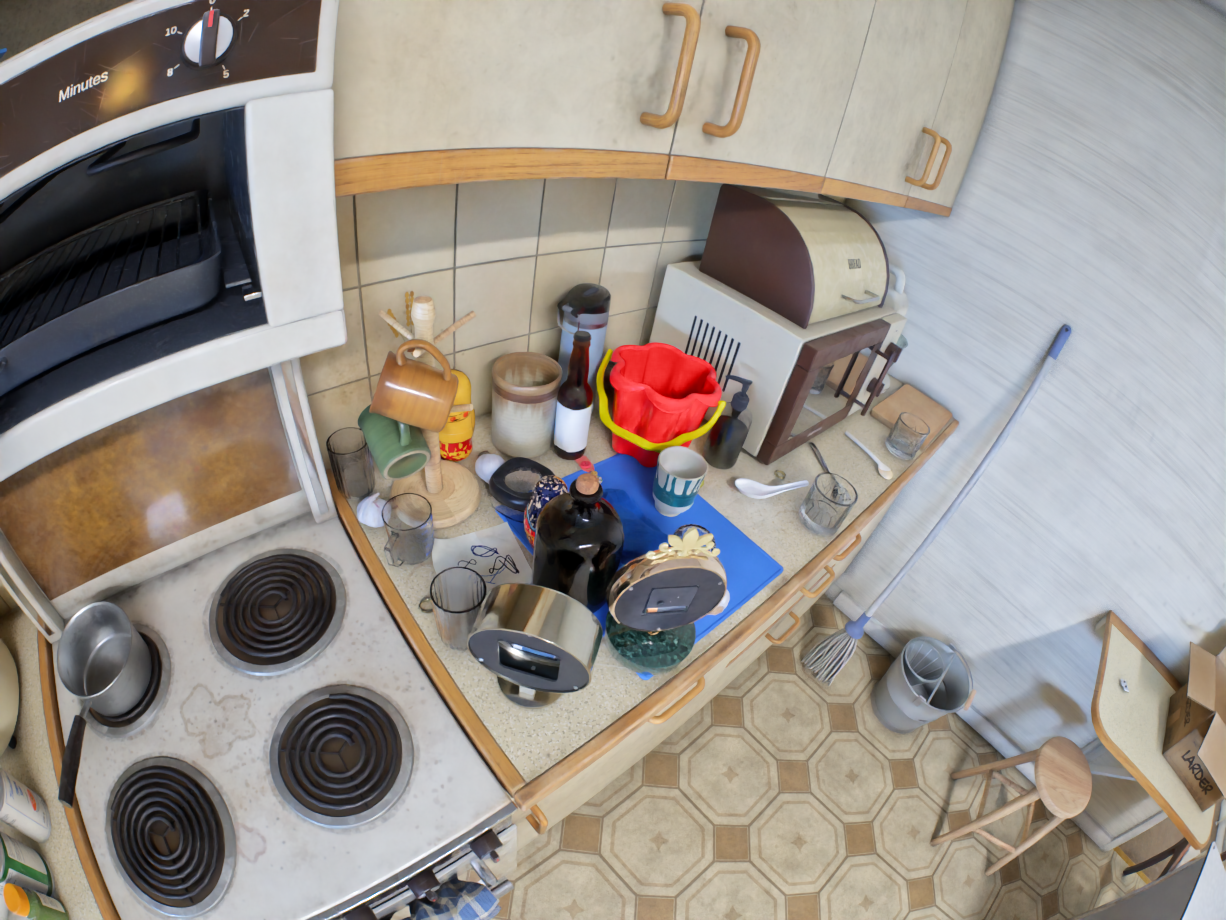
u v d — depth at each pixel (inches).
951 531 58.36
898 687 58.16
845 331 36.12
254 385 22.31
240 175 9.62
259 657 21.83
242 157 8.62
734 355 37.54
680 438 34.09
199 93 6.31
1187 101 17.67
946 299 49.71
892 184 33.06
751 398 37.80
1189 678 27.92
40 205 9.33
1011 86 33.85
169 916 10.77
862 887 44.88
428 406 23.07
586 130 15.97
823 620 74.01
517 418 33.08
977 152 40.29
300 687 21.42
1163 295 30.43
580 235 33.83
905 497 62.16
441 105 12.33
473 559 28.62
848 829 50.46
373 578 26.83
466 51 11.60
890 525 65.17
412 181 13.29
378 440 25.70
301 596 24.62
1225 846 29.57
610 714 23.36
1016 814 51.31
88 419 8.19
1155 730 30.81
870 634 72.49
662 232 38.76
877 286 40.20
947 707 58.18
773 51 18.28
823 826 50.66
